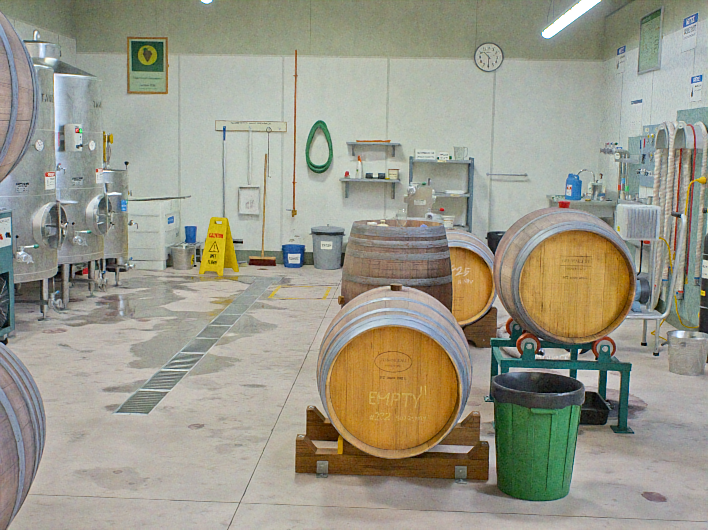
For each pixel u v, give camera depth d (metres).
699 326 6.507
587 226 4.586
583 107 10.899
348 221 11.214
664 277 7.561
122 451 4.398
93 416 4.945
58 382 5.622
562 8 10.777
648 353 6.751
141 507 3.731
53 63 7.896
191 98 11.140
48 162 6.998
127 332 7.125
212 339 6.956
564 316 4.670
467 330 6.825
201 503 3.785
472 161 10.649
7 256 6.427
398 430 3.966
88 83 7.930
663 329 7.670
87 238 8.055
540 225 4.735
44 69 6.881
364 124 11.064
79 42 11.134
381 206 11.170
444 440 4.583
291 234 11.271
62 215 7.293
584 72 10.850
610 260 4.624
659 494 3.984
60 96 7.725
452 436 4.579
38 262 6.942
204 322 7.580
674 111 7.938
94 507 3.722
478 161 11.042
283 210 11.241
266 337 7.043
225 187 11.247
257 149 11.170
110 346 6.630
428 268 5.664
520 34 10.839
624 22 9.834
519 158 11.011
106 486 3.950
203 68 11.089
